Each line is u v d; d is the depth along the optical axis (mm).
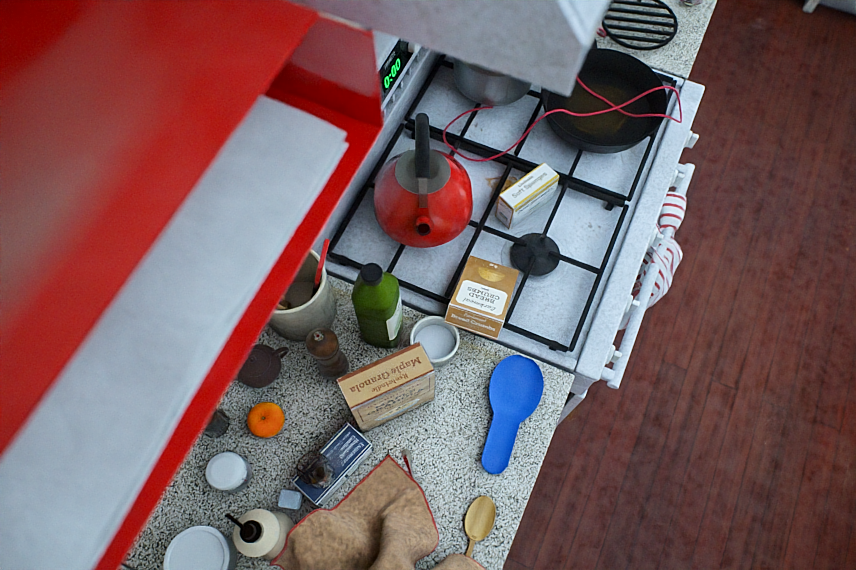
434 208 1165
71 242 441
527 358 1170
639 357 2144
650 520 1937
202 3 532
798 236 2338
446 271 1269
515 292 1253
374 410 1017
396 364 982
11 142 474
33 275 431
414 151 1177
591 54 1392
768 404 2085
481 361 1183
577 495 1964
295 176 601
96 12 527
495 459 1106
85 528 469
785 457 2018
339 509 1066
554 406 1151
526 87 1367
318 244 1224
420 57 1383
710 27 2742
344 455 1067
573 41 516
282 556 1020
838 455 2022
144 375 516
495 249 1290
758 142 2504
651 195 1330
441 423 1136
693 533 1924
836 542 1919
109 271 433
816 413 2075
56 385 506
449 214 1182
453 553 1051
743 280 2263
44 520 462
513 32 534
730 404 2084
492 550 1053
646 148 1359
